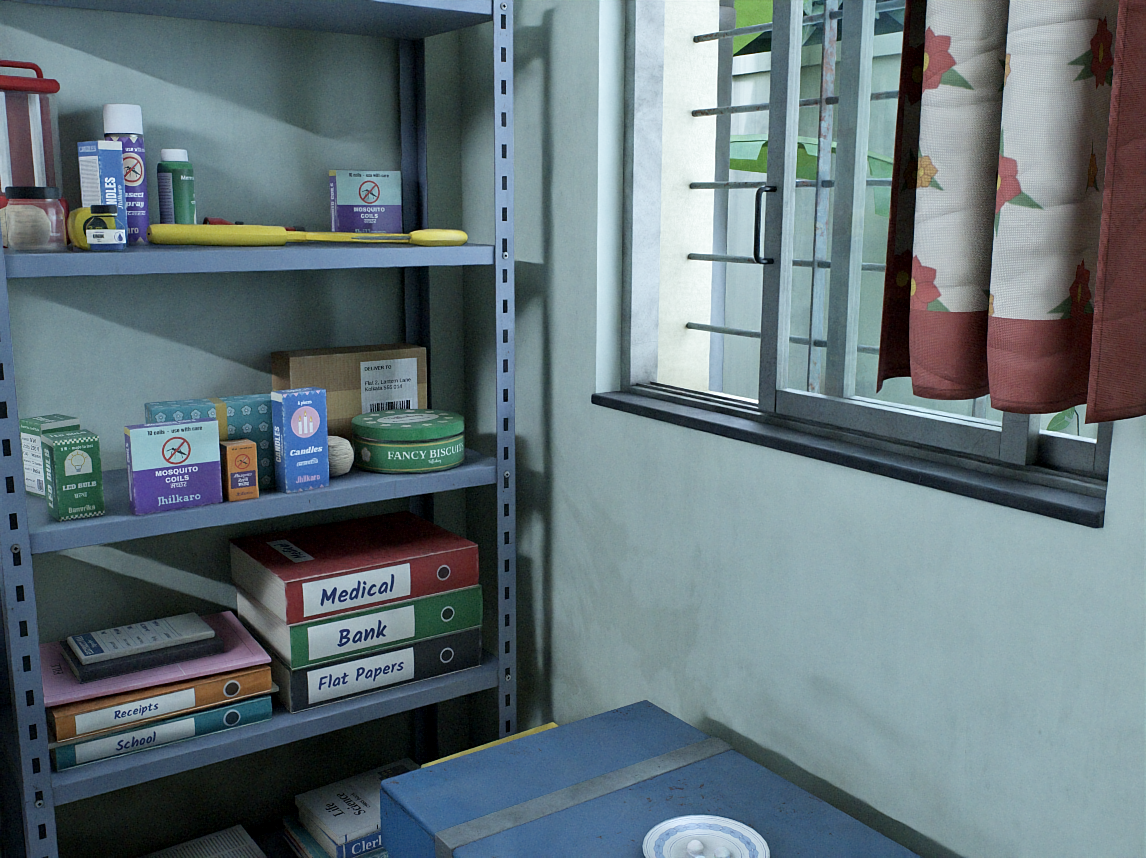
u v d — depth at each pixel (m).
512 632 1.997
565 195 1.910
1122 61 0.969
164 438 1.614
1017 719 1.287
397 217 2.059
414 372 2.061
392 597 1.891
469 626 1.989
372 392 2.021
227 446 1.668
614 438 1.868
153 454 1.609
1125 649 1.171
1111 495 1.166
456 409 2.267
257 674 1.776
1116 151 0.984
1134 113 0.987
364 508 2.185
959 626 1.339
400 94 2.071
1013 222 1.046
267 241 1.772
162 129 1.863
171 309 1.918
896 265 1.261
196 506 1.657
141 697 1.676
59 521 1.577
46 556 1.866
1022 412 1.071
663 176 1.905
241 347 1.997
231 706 1.759
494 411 2.181
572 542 2.004
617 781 1.412
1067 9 0.994
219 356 1.977
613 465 1.878
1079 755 1.227
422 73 2.061
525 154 1.997
